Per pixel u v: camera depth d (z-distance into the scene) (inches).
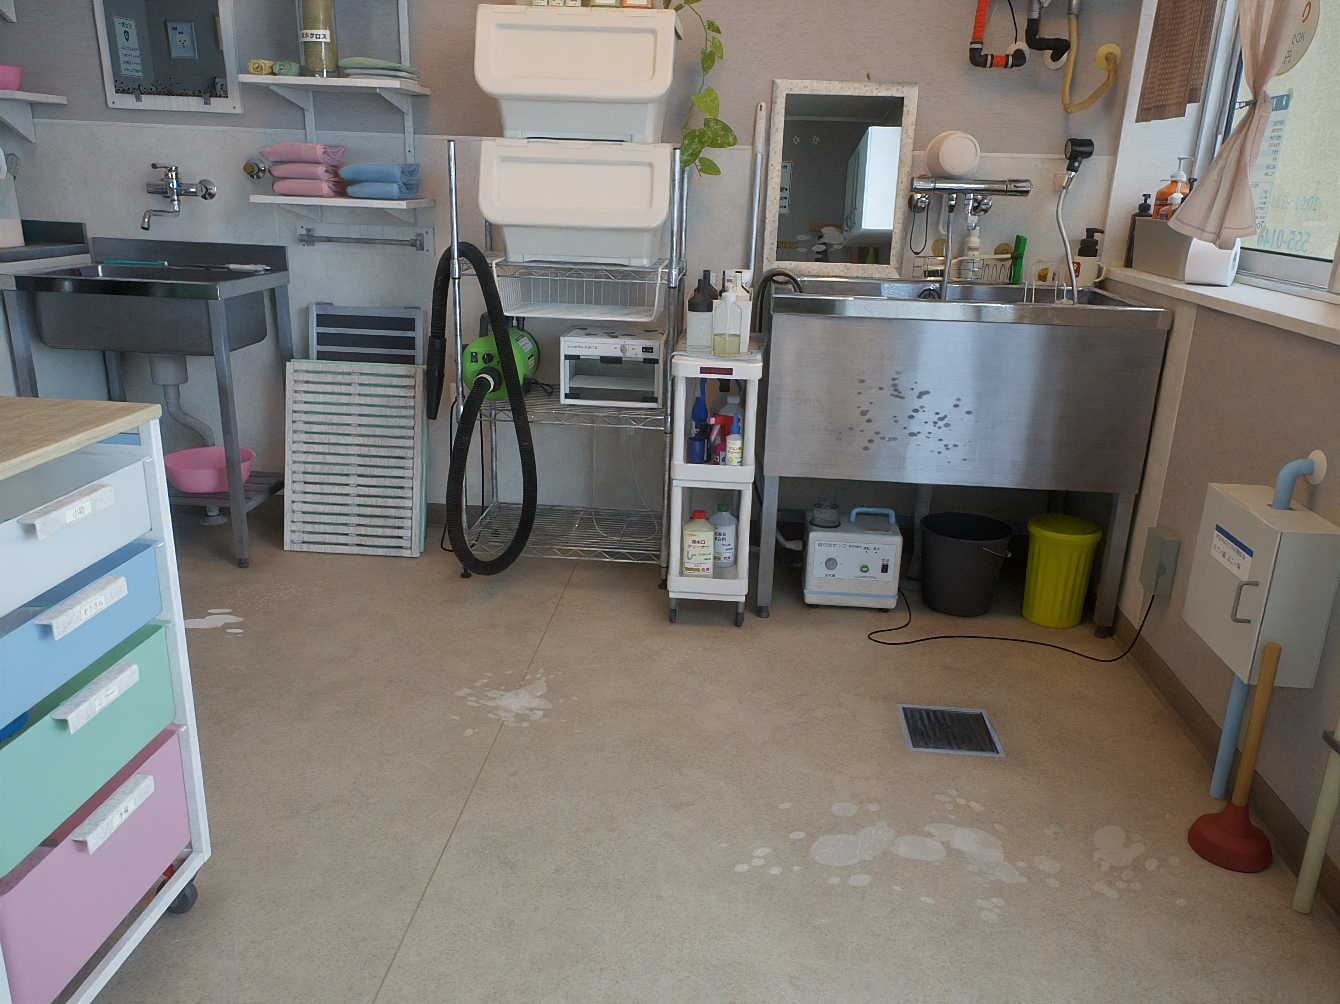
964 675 97.82
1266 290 93.93
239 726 84.77
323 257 123.34
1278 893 69.14
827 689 94.23
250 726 84.82
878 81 113.18
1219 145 109.96
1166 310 95.94
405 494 121.06
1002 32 110.90
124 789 54.11
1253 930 65.62
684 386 98.58
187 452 123.41
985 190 111.65
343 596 110.54
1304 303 84.07
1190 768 83.44
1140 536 101.69
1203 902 67.96
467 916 64.24
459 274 106.48
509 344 105.97
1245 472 81.46
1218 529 75.89
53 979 49.77
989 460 101.54
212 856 69.06
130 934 56.27
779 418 101.76
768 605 108.04
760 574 107.06
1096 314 96.46
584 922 64.04
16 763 46.26
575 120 102.43
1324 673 69.41
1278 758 74.58
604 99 99.74
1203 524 78.38
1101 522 112.70
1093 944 63.82
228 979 58.90
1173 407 95.60
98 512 51.01
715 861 70.07
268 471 132.12
